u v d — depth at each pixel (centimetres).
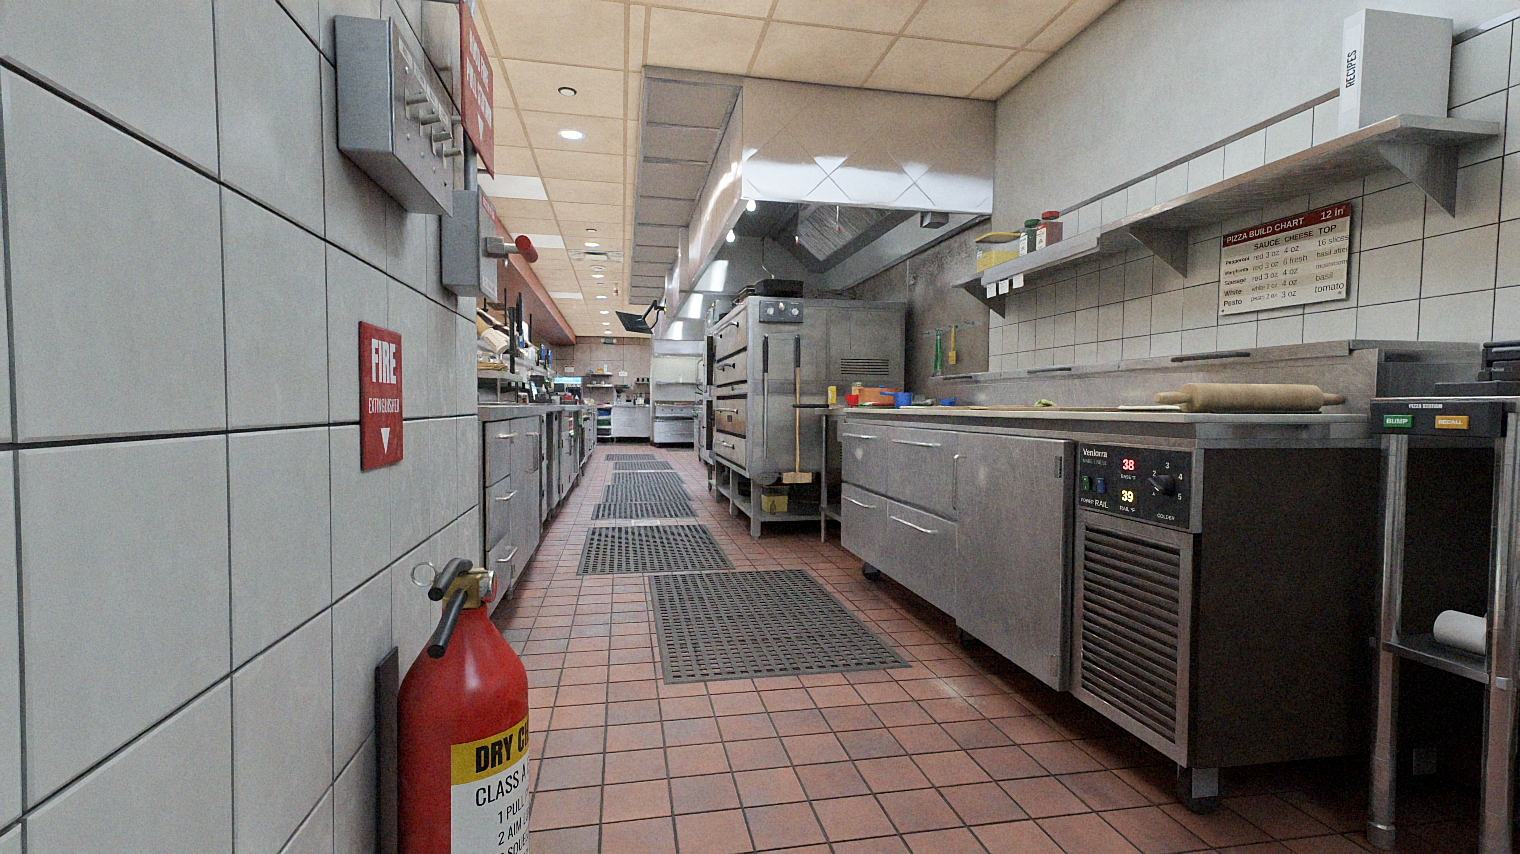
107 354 34.0
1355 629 157.5
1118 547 173.3
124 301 35.1
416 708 68.8
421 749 68.5
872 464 327.1
